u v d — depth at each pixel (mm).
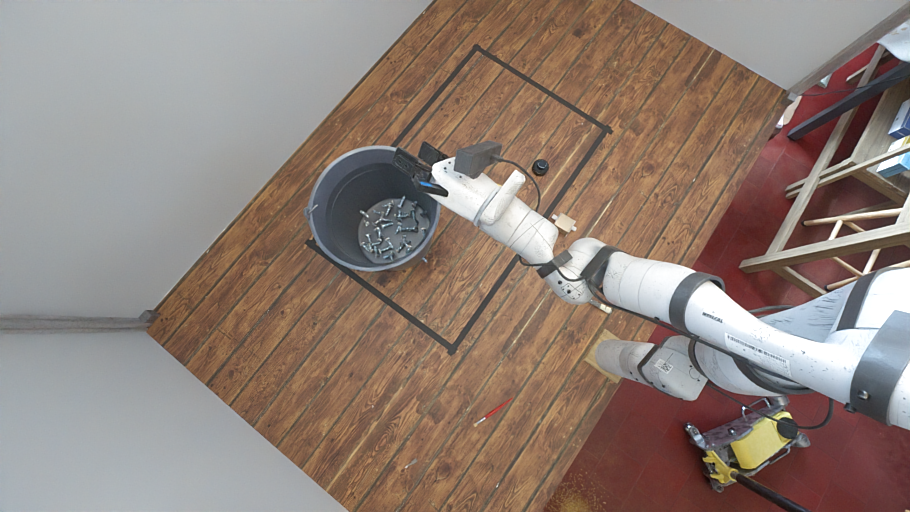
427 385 880
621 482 1536
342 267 943
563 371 886
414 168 475
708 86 1052
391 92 1052
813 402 1599
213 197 869
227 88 729
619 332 905
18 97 477
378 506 825
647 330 905
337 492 831
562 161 1003
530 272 938
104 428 595
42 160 542
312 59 867
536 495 828
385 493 830
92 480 509
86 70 522
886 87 1434
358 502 827
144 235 771
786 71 1008
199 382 876
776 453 1555
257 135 867
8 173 516
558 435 855
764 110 1035
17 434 494
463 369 888
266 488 719
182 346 902
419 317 915
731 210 1791
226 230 966
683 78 1058
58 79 501
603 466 1550
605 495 1526
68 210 615
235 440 782
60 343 689
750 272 1698
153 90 615
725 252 1746
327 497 817
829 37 883
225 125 777
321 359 894
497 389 878
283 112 892
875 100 1921
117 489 522
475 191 468
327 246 729
